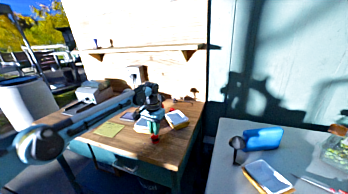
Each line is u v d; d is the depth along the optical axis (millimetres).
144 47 854
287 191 458
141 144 670
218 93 971
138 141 690
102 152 737
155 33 937
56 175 1623
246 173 524
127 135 738
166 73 1029
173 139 683
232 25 780
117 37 1062
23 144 256
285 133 743
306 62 725
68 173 1144
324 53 689
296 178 531
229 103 970
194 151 1279
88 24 1116
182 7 811
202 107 937
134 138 712
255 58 802
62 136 295
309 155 615
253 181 498
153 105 566
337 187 499
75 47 6677
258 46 773
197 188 1352
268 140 625
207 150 1135
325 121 801
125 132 762
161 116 582
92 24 1101
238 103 946
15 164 273
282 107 852
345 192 474
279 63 769
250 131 614
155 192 974
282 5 674
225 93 952
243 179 539
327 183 511
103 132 774
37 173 1675
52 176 1617
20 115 1798
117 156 694
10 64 4041
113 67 1200
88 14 1113
